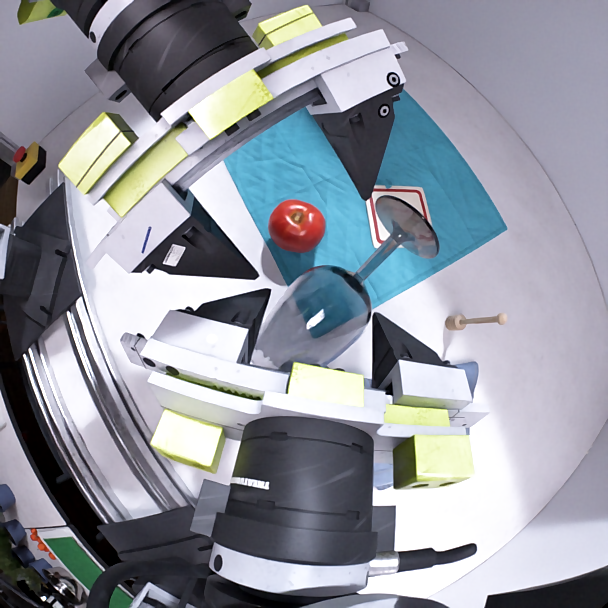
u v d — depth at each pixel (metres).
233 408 0.092
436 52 0.409
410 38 0.425
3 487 0.337
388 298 0.323
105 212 0.337
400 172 0.350
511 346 0.316
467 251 0.335
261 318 0.171
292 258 0.328
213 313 0.132
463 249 0.335
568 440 0.288
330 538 0.054
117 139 0.072
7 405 0.441
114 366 0.297
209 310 0.134
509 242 0.341
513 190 0.357
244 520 0.059
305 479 0.069
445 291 0.326
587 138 0.224
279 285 0.324
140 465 0.253
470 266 0.332
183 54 0.060
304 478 0.070
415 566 0.054
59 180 0.308
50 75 0.245
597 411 0.295
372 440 0.094
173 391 0.091
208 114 0.076
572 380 0.307
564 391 0.304
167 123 0.078
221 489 0.076
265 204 0.338
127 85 0.070
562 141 0.286
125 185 0.093
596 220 0.293
